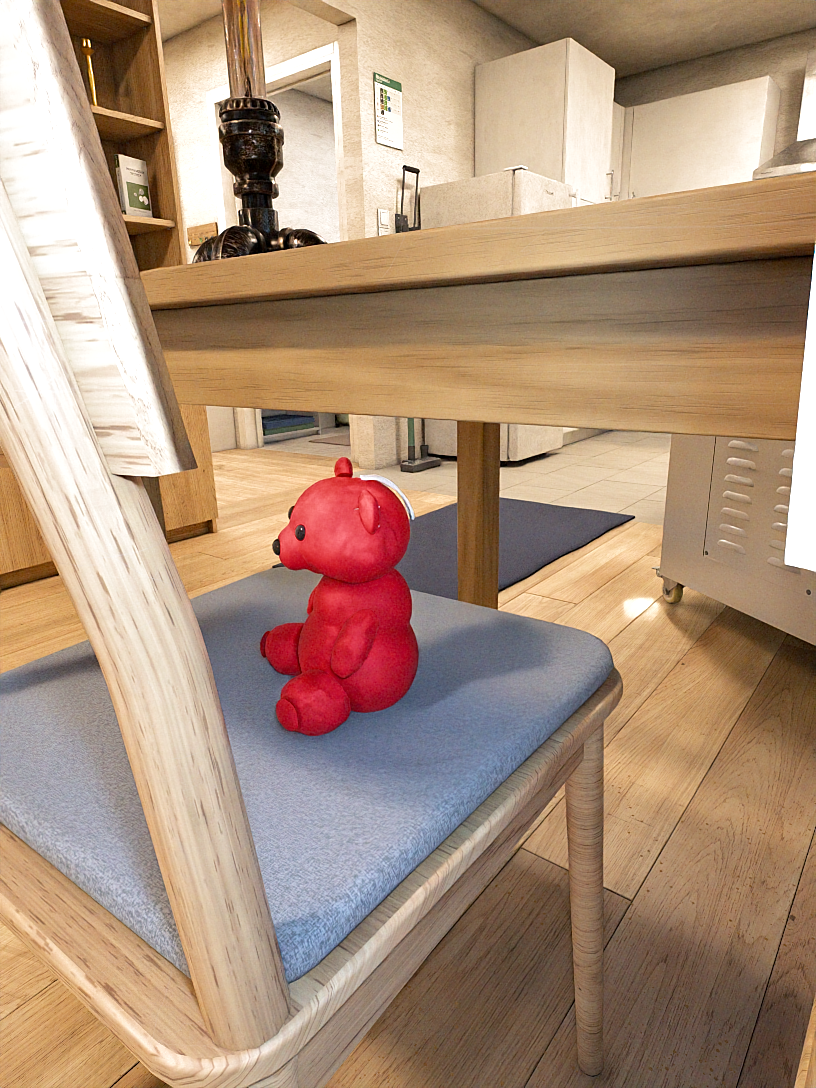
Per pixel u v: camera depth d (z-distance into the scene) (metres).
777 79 4.372
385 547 0.404
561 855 0.941
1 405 0.157
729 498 1.491
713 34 4.247
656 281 0.353
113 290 0.151
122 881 0.311
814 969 0.764
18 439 0.160
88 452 0.166
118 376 0.156
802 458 0.085
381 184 3.420
